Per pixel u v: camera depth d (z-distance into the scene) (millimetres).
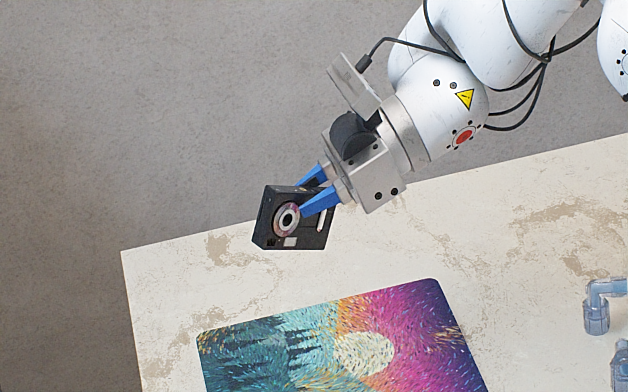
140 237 2808
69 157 2721
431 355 1902
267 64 2723
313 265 2099
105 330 2869
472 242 2092
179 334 2014
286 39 2712
